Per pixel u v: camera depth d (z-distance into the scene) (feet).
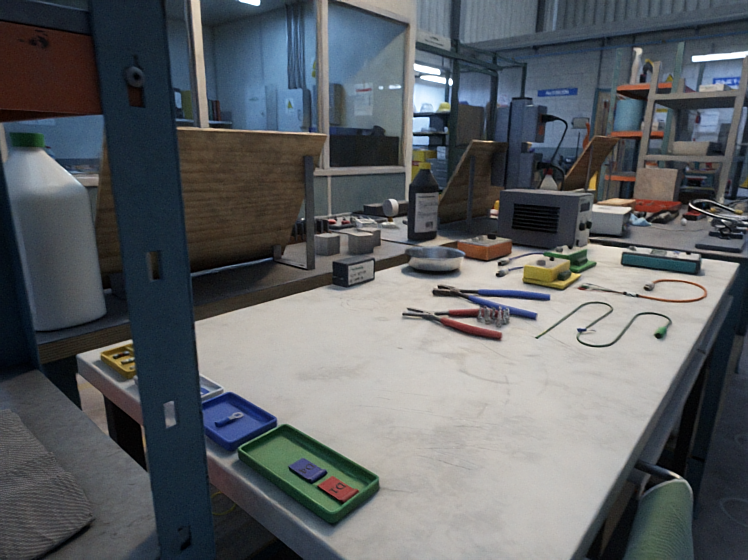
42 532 1.115
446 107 23.915
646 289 3.351
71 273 2.387
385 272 3.755
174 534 1.097
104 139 2.405
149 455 1.013
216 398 1.774
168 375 1.013
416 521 1.247
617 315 2.841
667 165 11.044
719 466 5.918
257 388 1.922
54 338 2.305
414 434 1.627
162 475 1.045
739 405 7.359
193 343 1.046
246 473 1.421
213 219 3.262
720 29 22.145
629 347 2.378
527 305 3.002
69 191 2.330
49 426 1.586
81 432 1.555
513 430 1.658
